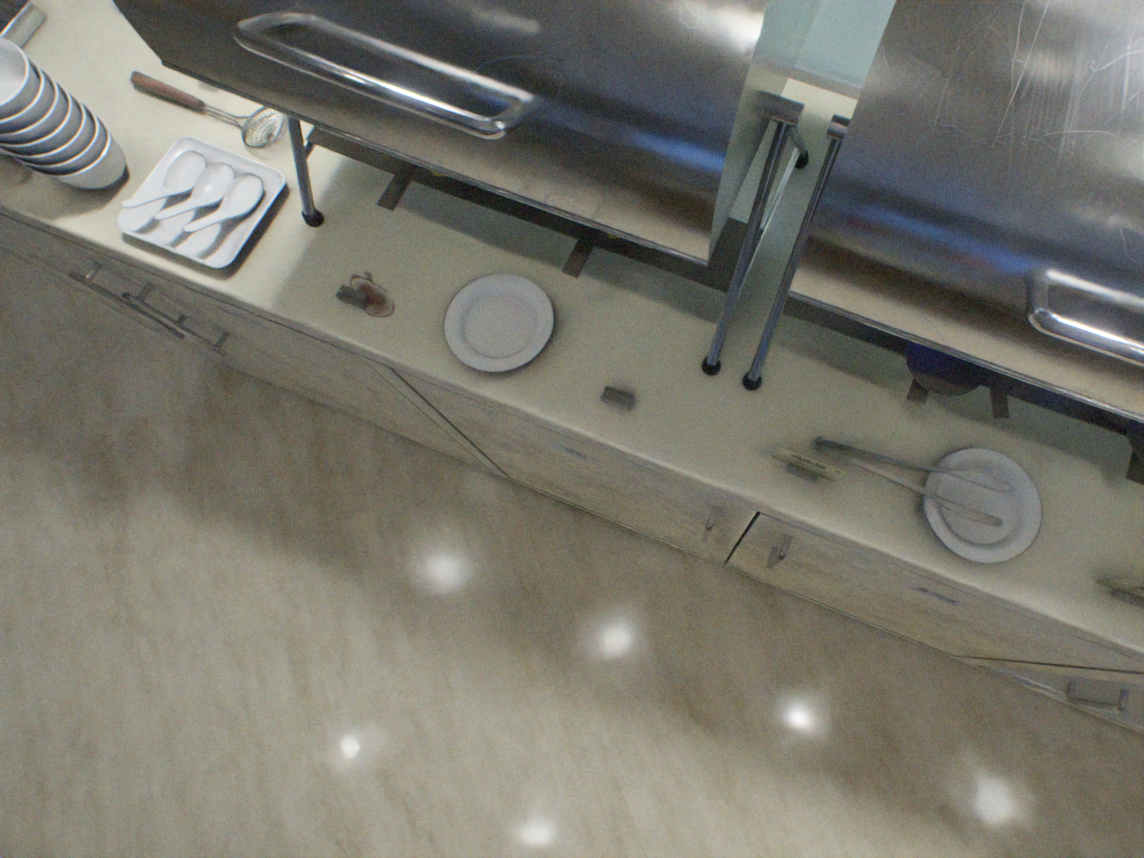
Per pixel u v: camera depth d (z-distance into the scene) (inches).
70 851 56.09
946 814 56.99
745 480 30.98
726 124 18.31
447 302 33.47
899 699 59.58
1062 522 30.50
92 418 66.54
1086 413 28.70
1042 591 29.62
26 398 67.06
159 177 34.62
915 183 17.71
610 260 34.19
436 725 58.74
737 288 29.09
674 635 61.05
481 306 33.09
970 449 30.76
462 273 33.94
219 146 35.94
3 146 31.76
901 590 37.43
